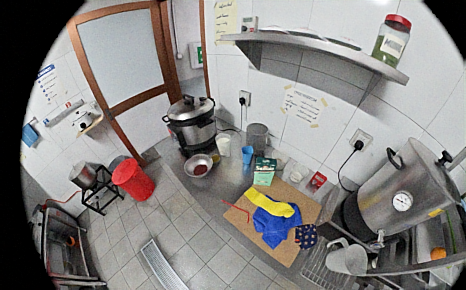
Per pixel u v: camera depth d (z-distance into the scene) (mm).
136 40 692
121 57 684
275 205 576
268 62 533
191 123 641
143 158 1541
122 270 710
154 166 1657
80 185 707
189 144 749
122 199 1231
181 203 1353
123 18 437
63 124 497
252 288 864
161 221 1174
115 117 966
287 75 523
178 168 701
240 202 598
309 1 245
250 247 470
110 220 1013
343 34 271
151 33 758
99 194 907
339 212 462
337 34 284
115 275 644
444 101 139
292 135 724
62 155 569
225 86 816
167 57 1103
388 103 310
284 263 427
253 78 646
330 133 561
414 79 194
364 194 354
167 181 1521
